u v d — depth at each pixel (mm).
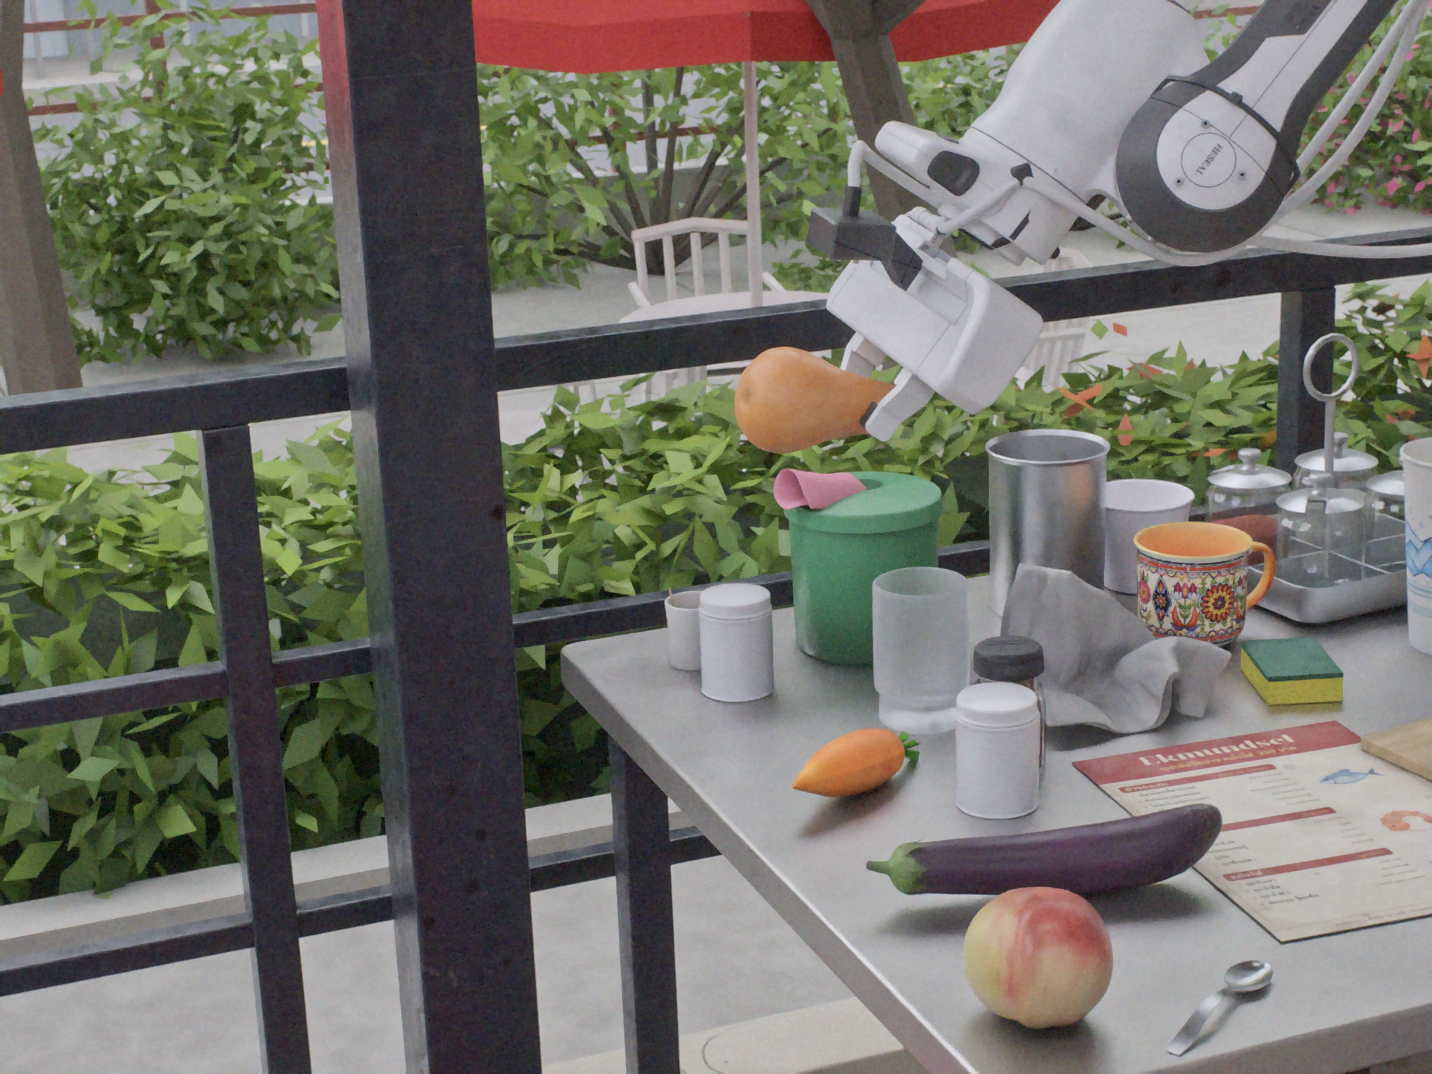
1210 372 4222
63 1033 2999
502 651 2029
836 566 1934
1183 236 1452
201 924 2205
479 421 1968
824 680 1931
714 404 3671
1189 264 1560
